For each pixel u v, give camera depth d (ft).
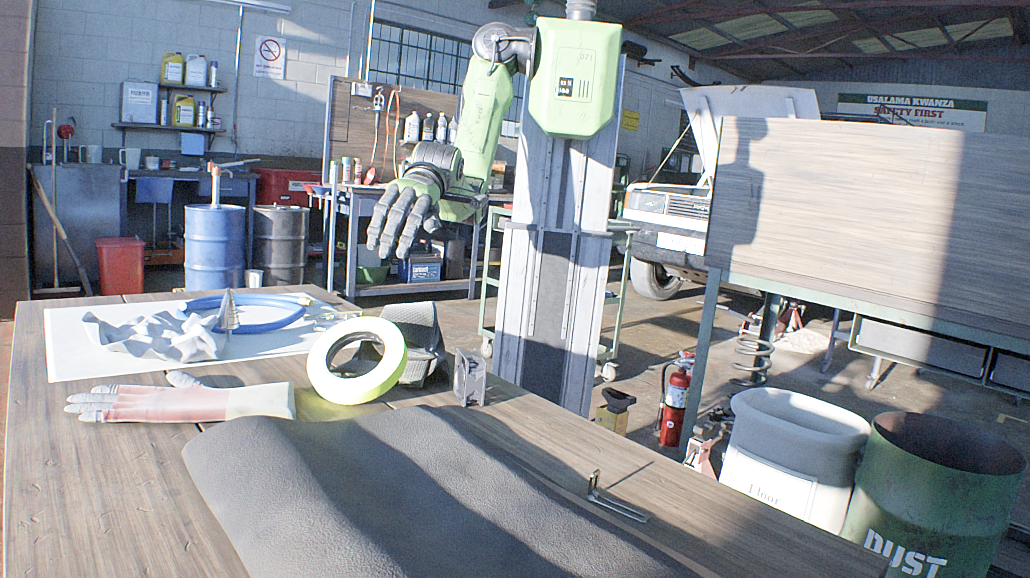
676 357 12.872
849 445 4.924
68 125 13.556
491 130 3.981
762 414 5.389
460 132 3.999
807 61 32.521
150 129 16.351
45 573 1.133
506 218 10.937
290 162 19.435
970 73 27.602
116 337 2.552
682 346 13.815
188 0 16.144
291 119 19.124
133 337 2.490
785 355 13.821
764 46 29.106
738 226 6.710
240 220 12.250
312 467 1.537
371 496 1.534
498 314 4.955
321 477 1.497
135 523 1.385
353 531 1.267
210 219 11.736
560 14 25.590
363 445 1.871
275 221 12.692
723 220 6.851
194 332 2.596
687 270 16.424
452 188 3.188
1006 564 4.722
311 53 19.034
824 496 5.067
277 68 18.413
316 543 1.215
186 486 1.595
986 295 4.781
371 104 14.940
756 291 15.194
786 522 1.715
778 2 24.352
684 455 7.433
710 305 7.056
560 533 1.501
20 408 1.863
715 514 1.747
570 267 4.818
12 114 9.679
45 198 10.894
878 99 31.308
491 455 1.896
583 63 3.935
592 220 4.761
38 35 13.734
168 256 15.927
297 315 3.251
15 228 10.144
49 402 1.951
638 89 29.978
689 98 16.908
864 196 5.608
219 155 17.872
